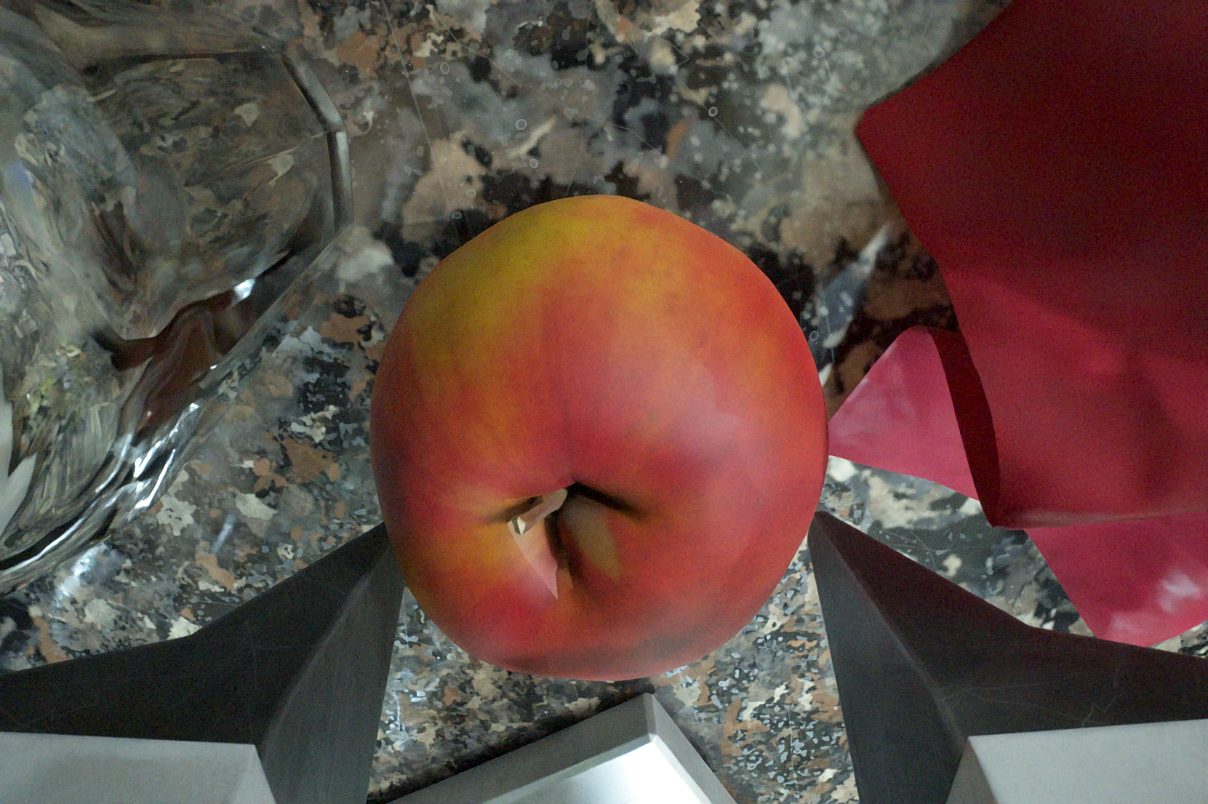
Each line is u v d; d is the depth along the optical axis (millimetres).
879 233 149
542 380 89
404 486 97
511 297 93
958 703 78
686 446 91
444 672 184
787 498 100
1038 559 178
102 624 177
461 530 97
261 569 172
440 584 99
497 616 98
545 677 185
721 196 145
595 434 90
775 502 98
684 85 138
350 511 167
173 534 168
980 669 83
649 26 134
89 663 85
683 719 192
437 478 94
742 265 111
